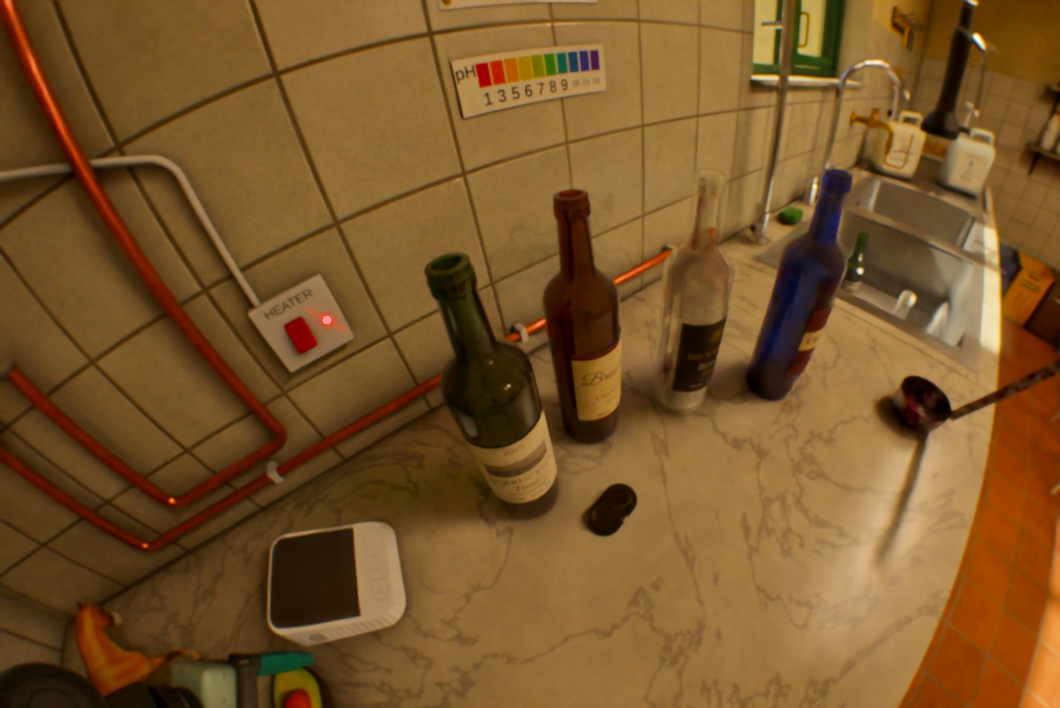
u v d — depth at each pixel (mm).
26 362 165
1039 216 1195
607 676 249
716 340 363
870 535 283
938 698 500
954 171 927
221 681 148
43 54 94
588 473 409
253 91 216
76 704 61
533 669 261
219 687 144
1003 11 832
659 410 461
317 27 218
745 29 485
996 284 527
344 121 275
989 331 437
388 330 414
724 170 652
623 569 321
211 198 236
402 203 350
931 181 1060
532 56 337
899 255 775
